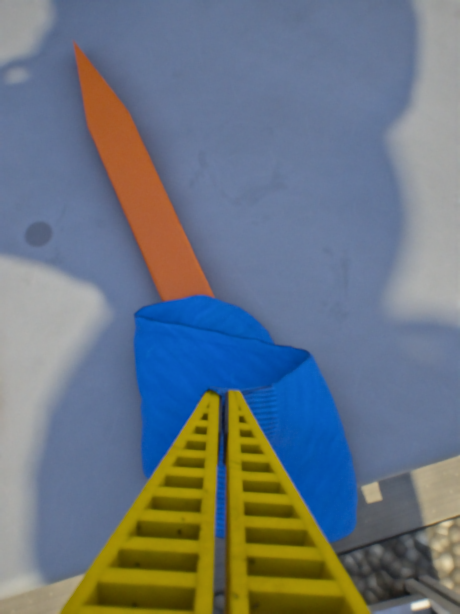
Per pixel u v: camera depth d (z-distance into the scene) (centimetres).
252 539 11.2
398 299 23.9
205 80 27.9
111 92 26.4
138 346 21.9
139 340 21.8
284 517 12.1
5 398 22.9
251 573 10.3
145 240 23.8
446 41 28.4
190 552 10.2
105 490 21.6
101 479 21.8
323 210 25.4
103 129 25.7
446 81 27.6
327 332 23.5
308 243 24.9
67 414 22.6
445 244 24.7
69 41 29.0
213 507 11.6
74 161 26.6
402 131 26.7
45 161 26.6
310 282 24.3
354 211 25.3
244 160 26.4
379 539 88.5
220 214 25.5
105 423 22.5
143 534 11.1
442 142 26.4
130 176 24.8
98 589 9.3
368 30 28.7
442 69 27.8
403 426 22.2
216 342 21.6
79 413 22.6
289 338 23.5
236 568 9.8
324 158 26.3
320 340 23.4
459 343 23.2
